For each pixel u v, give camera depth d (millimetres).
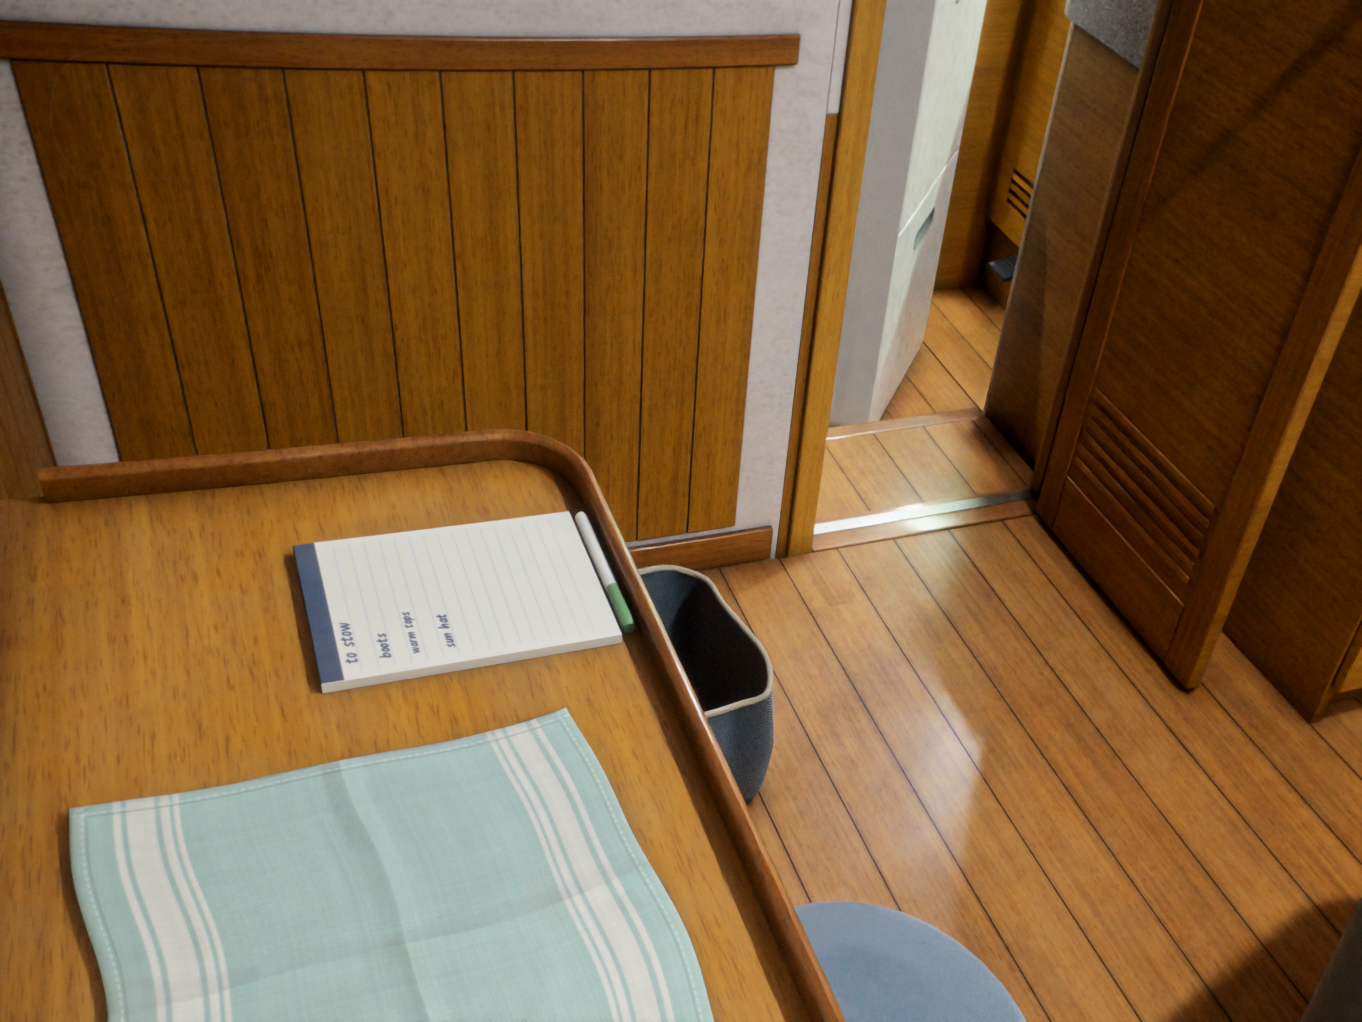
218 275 1719
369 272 1782
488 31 1670
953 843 1891
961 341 3401
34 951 724
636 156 1822
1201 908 1855
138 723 847
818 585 2291
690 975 745
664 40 1745
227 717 858
